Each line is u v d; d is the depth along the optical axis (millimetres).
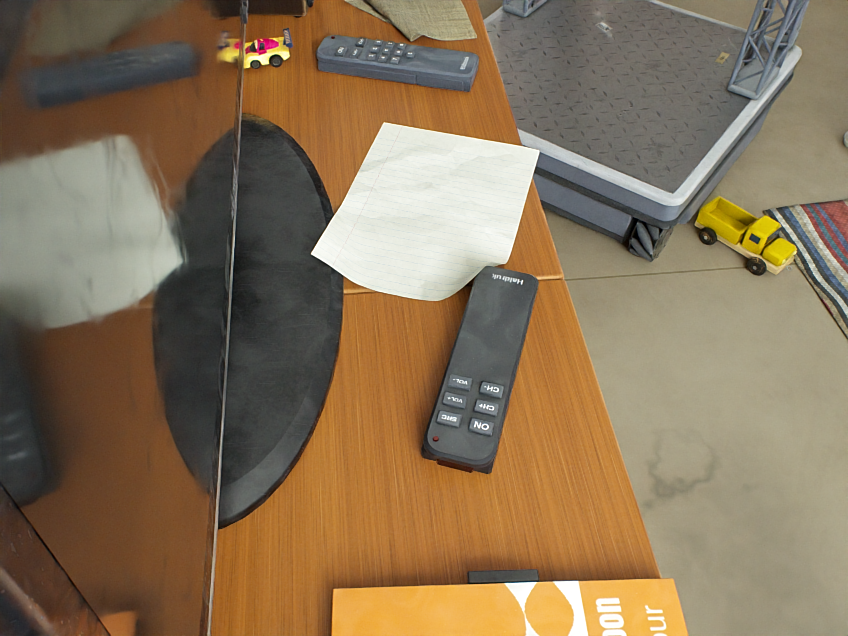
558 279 630
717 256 1541
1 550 166
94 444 227
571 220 1603
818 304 1463
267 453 501
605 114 1528
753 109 1546
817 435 1278
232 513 480
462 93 792
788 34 1656
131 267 278
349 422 535
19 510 176
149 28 336
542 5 1797
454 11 890
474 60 794
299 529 484
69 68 230
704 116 1528
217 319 448
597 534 486
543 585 451
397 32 865
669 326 1422
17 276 183
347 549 476
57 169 214
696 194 1456
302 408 525
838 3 2188
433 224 665
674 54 1671
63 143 220
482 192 693
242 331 562
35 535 184
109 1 278
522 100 1555
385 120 760
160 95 346
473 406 523
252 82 798
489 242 652
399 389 554
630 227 1484
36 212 197
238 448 503
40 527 186
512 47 1681
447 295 606
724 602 1098
